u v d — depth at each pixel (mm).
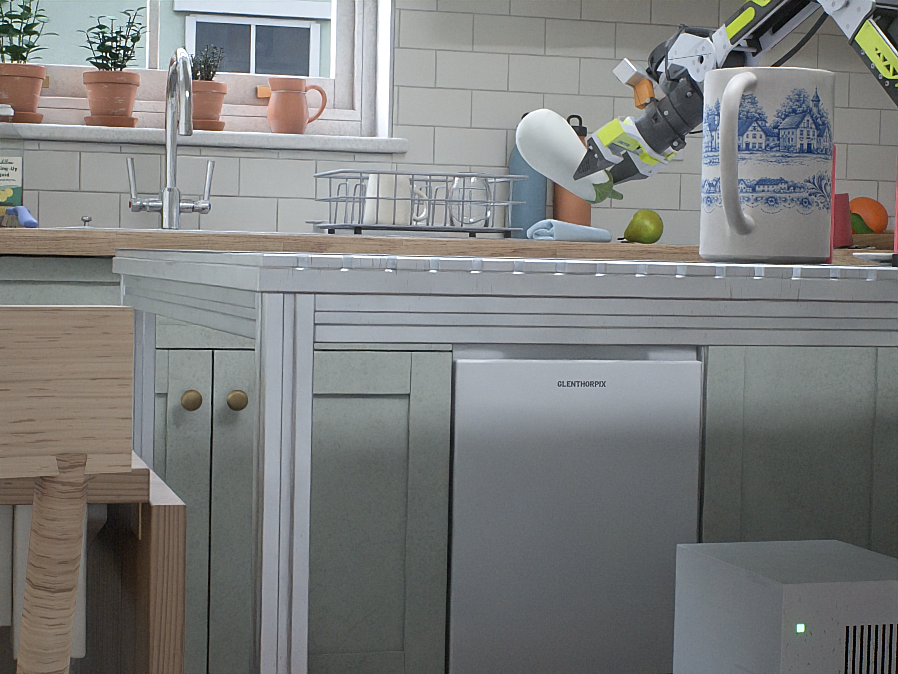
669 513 3184
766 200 2070
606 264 1763
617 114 3729
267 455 1683
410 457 3051
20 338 752
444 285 1715
